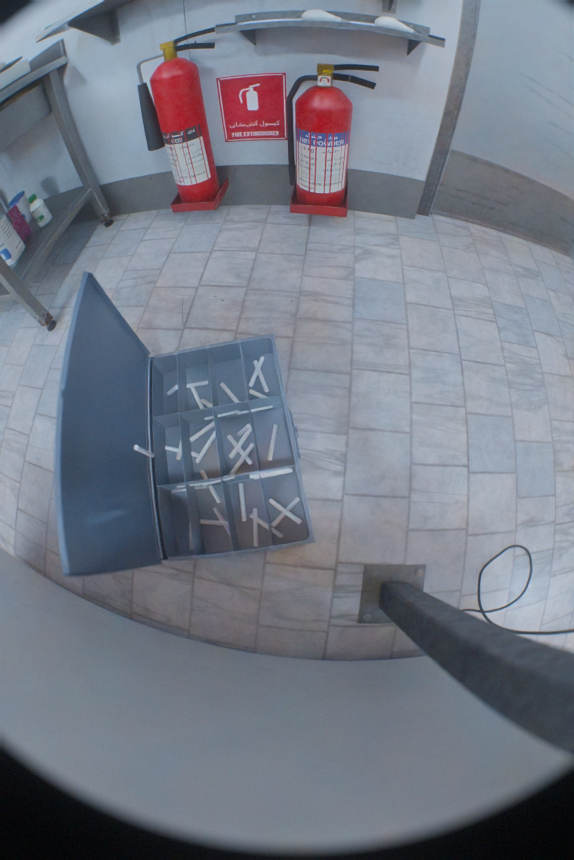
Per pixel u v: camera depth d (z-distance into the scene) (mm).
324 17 312
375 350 810
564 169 642
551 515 625
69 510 311
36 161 704
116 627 429
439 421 735
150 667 322
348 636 544
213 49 470
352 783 99
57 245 1037
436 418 738
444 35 344
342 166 752
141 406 626
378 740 188
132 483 511
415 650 518
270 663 443
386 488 676
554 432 715
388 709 271
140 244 987
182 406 690
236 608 570
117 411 514
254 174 925
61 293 915
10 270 592
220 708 256
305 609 572
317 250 949
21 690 90
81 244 1019
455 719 201
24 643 197
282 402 696
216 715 234
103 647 326
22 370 795
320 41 454
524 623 510
